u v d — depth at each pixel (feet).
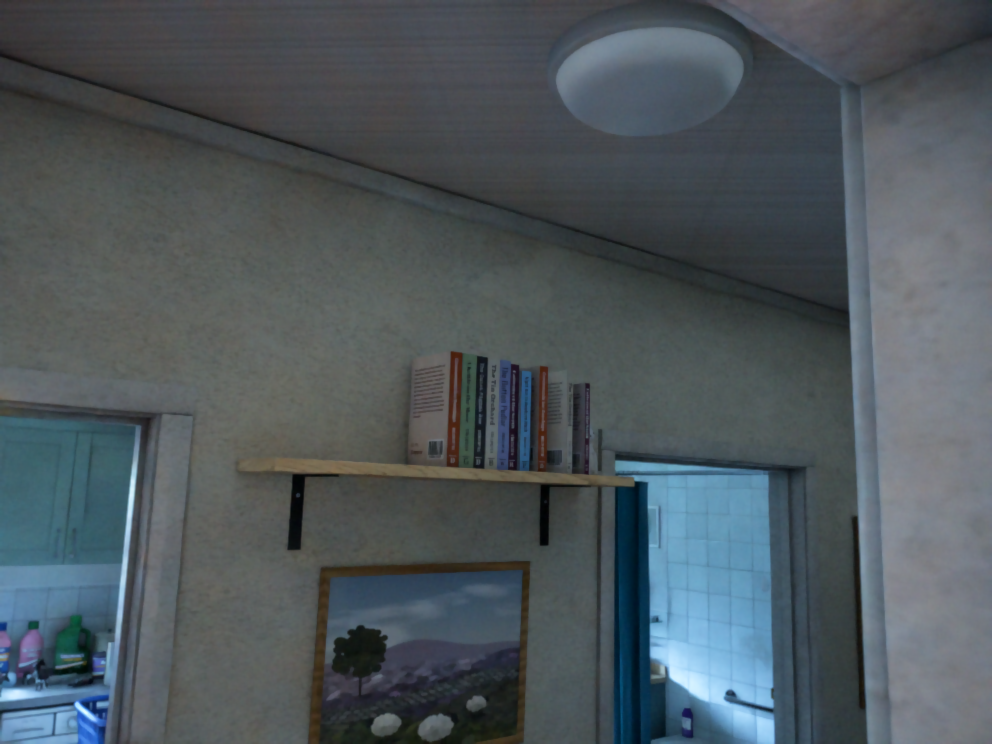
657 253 7.017
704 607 15.333
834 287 7.933
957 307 0.627
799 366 8.356
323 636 4.795
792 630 8.037
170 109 4.544
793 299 8.266
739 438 7.595
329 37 3.829
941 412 0.627
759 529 14.598
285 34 3.815
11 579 13.719
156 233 4.507
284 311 4.925
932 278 0.645
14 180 4.102
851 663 8.352
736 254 6.977
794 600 8.086
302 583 4.808
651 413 6.875
